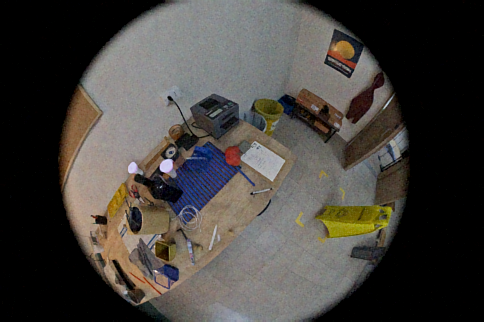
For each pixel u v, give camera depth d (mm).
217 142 646
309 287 632
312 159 1477
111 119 311
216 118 519
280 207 1224
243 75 858
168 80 454
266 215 1196
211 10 212
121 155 469
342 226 691
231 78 793
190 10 162
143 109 450
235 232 436
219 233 435
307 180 1343
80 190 218
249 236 1100
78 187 202
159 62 334
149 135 587
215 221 460
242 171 561
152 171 584
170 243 370
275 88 1503
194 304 604
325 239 948
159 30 183
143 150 606
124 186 523
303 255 909
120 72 209
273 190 510
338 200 1156
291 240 1027
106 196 443
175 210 480
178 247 399
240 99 1093
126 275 237
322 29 424
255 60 794
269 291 718
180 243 409
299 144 1602
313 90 1438
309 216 1131
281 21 465
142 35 148
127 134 445
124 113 363
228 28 386
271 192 507
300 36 769
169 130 656
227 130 661
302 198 1245
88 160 256
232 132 674
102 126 279
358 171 1304
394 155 1304
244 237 1097
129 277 239
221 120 552
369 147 802
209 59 527
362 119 970
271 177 535
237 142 639
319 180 1326
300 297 568
